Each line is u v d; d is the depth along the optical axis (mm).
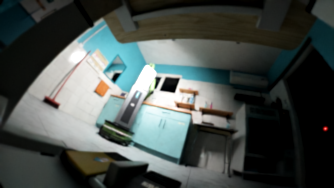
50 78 1151
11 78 121
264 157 1134
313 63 1462
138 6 434
